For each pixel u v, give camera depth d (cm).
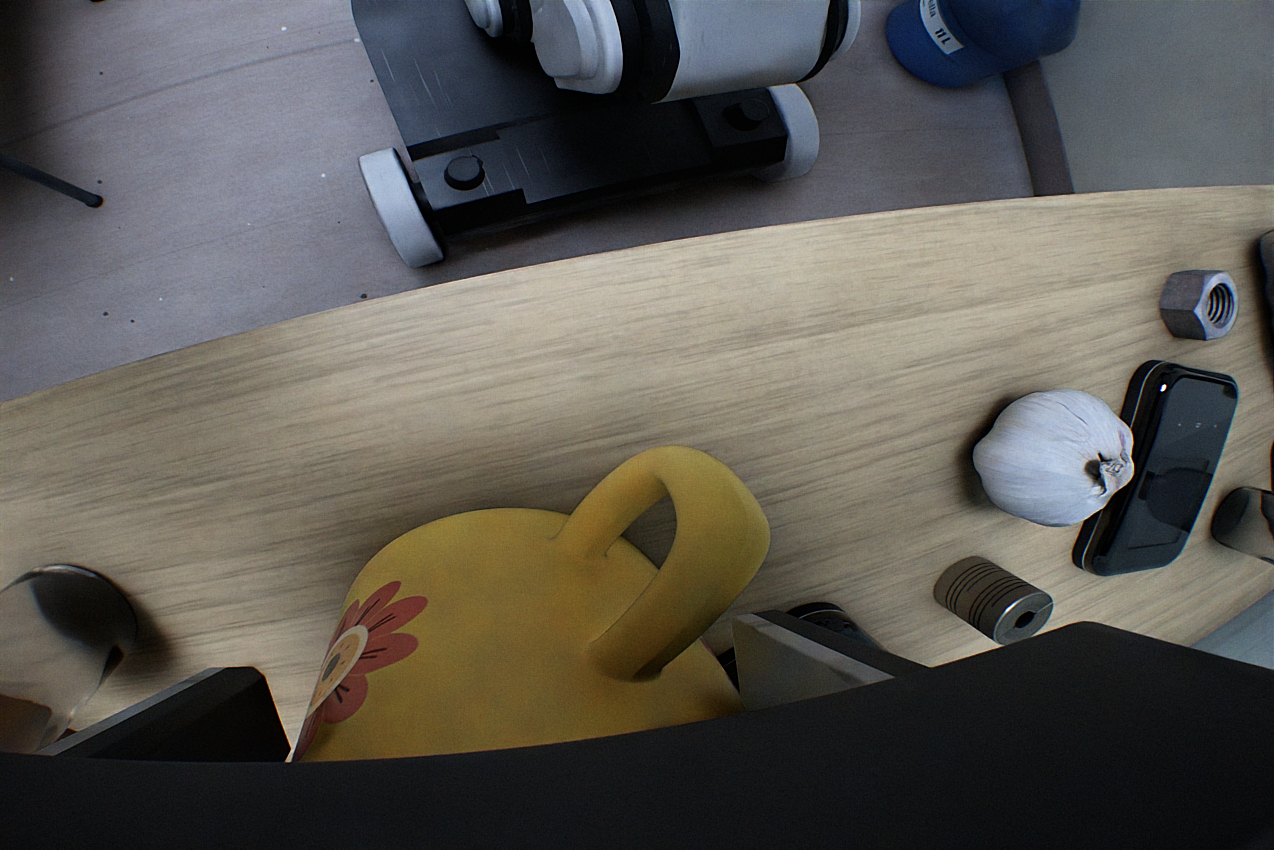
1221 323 17.2
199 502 13.7
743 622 8.8
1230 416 18.9
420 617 9.8
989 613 16.7
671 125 71.7
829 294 15.5
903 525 18.2
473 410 14.5
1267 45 48.9
